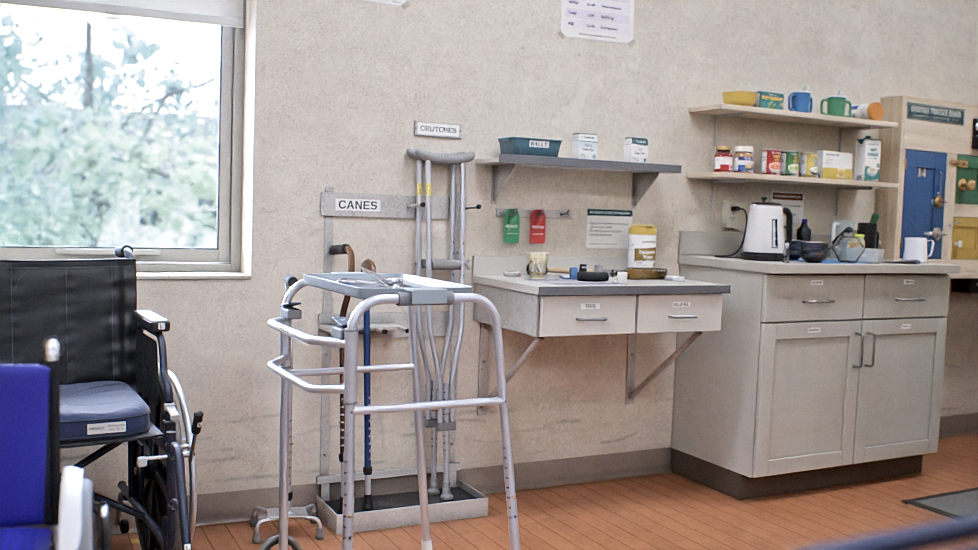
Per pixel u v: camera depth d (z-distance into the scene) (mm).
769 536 3173
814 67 4158
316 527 3125
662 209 3844
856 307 3675
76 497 1425
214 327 3079
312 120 3172
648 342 3865
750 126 4018
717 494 3646
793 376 3562
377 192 3295
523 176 3547
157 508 2605
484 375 3532
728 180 3853
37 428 1548
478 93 3438
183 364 3044
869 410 3765
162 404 2509
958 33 4570
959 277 4353
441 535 3092
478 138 3452
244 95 3206
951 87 4574
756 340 3498
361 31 3223
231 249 3235
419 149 3280
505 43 3471
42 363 1585
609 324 3185
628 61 3716
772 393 3521
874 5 4297
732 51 3945
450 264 3327
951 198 4441
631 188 3769
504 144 3406
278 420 3199
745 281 3551
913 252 3937
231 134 3231
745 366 3552
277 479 3213
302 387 2223
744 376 3556
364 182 3271
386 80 3277
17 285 2501
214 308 3075
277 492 3212
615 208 3742
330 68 3185
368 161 3271
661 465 3940
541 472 3679
